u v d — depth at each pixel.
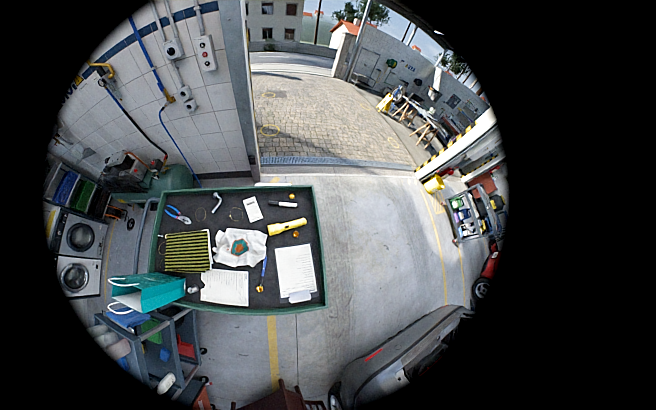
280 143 1.917
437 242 1.235
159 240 0.478
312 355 0.760
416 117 3.297
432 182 1.499
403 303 0.926
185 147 1.040
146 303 0.208
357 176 1.704
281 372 0.662
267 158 1.777
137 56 0.276
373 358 0.441
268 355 0.768
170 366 0.334
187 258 0.435
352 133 2.156
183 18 0.211
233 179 1.619
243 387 0.533
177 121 0.770
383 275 1.121
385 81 3.367
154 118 0.685
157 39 0.251
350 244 1.300
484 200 0.648
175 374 0.305
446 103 2.139
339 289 1.090
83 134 0.475
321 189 1.590
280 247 0.497
